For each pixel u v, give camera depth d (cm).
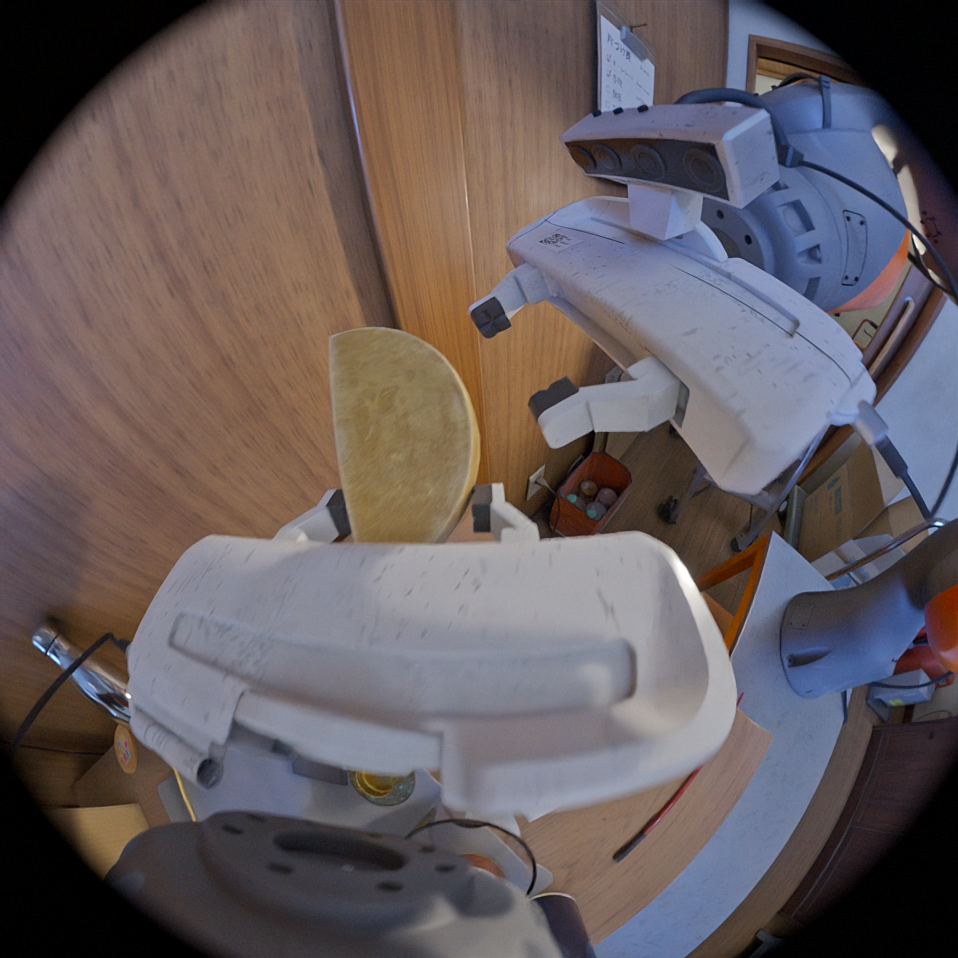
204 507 21.6
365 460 12.4
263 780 16.1
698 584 71.5
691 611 5.7
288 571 7.8
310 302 19.9
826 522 65.1
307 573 7.7
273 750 5.0
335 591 7.3
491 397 48.8
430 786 18.4
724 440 6.2
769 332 5.4
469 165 19.3
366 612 6.8
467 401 12.8
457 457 12.3
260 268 14.9
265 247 14.0
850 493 55.3
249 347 18.2
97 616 12.1
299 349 21.9
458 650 6.0
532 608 6.8
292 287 17.9
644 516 116.4
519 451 70.1
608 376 84.2
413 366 13.0
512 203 25.9
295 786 16.6
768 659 30.9
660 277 8.1
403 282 23.7
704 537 106.9
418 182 17.1
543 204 28.5
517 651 5.9
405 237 20.5
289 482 29.2
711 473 7.8
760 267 7.1
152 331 10.8
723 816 10.9
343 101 8.4
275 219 13.0
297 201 13.2
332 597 7.1
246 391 20.1
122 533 14.2
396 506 12.2
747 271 6.3
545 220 13.5
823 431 57.0
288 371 22.3
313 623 6.3
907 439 36.8
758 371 5.3
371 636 6.2
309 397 25.6
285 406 24.1
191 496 19.9
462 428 12.5
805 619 28.9
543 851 13.1
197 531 21.9
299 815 14.2
